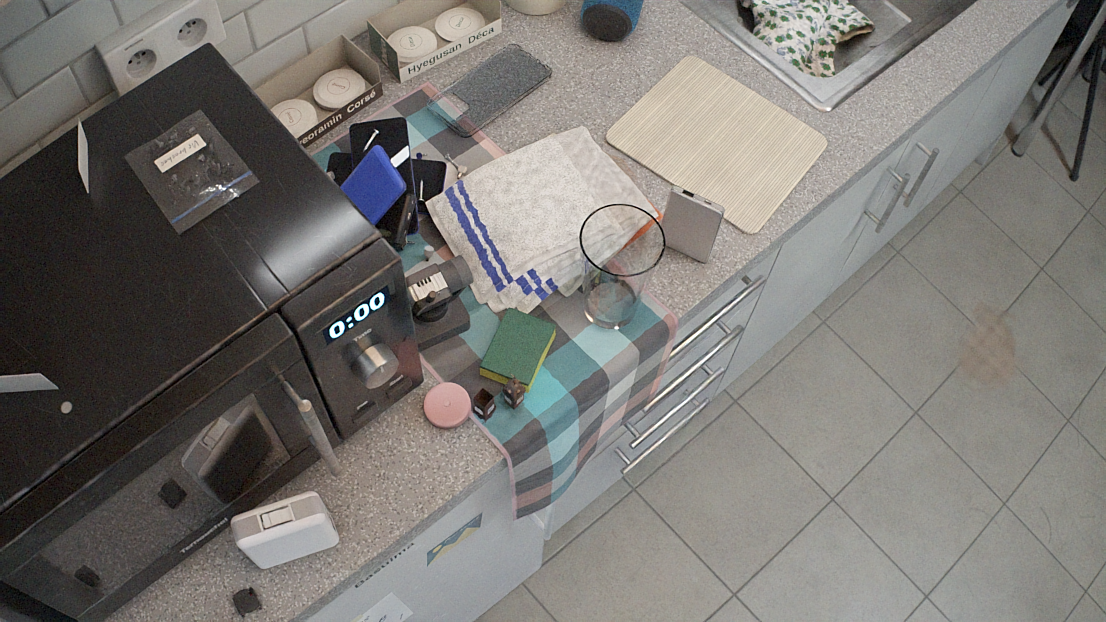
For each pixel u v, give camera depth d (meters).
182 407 0.747
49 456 0.719
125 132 0.879
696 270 1.135
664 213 1.100
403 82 1.264
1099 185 2.374
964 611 1.816
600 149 1.179
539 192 1.116
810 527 1.907
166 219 0.831
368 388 0.954
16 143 0.993
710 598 1.835
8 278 0.798
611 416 1.190
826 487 1.949
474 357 1.072
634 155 1.208
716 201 1.178
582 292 1.116
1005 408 2.041
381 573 1.106
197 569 0.947
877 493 1.943
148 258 0.811
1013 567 1.860
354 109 1.228
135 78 1.025
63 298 0.789
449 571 1.329
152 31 0.993
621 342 1.084
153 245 0.817
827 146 1.234
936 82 1.304
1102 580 1.839
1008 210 2.312
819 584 1.849
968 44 1.350
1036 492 1.943
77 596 0.822
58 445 0.724
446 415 1.026
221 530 0.948
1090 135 2.463
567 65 1.285
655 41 1.313
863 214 1.650
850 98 1.278
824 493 1.942
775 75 1.289
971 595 1.832
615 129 1.227
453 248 1.125
